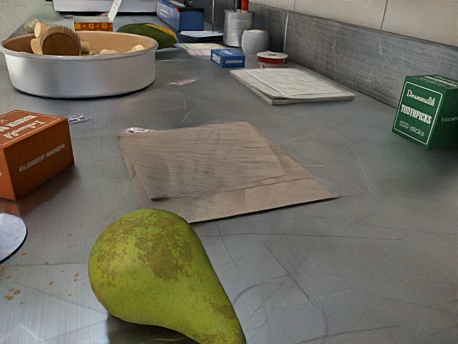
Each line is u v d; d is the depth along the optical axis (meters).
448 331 0.213
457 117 0.433
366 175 0.379
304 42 0.804
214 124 0.463
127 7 1.559
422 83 0.436
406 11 0.554
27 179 0.320
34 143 0.320
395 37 0.561
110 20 1.068
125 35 0.723
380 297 0.234
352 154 0.423
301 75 0.712
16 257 0.254
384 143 0.454
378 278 0.249
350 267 0.258
